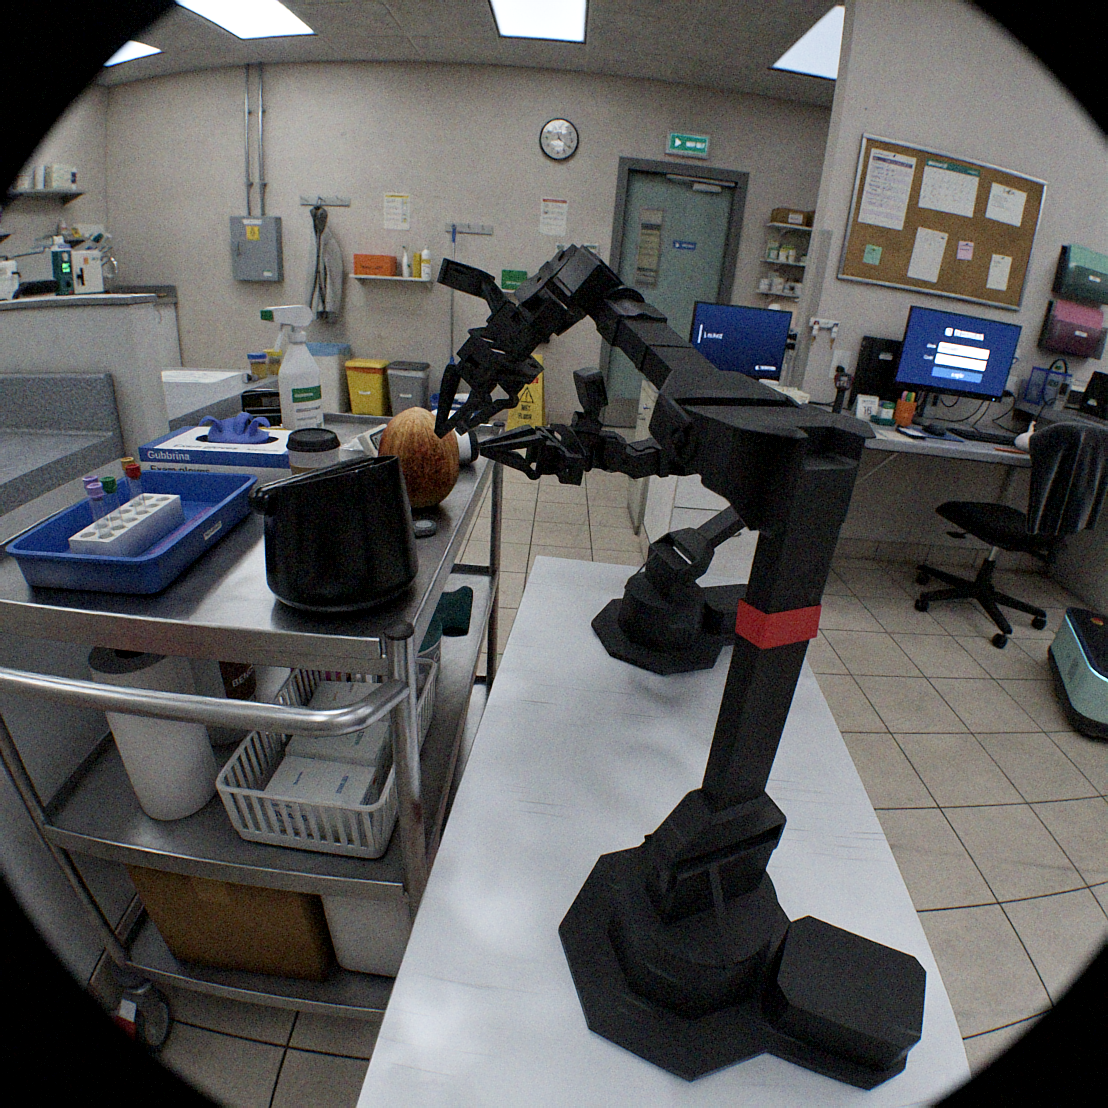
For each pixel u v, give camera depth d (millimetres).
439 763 812
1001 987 990
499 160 4275
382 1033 386
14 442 815
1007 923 1132
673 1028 402
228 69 3907
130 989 740
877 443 2065
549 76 4034
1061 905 1160
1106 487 1991
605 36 3339
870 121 2153
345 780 688
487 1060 378
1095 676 1663
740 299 4716
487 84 4049
